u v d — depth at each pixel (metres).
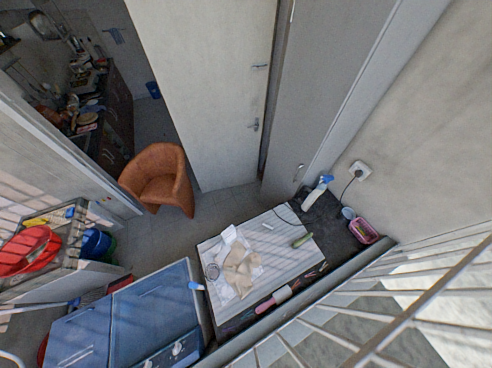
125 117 2.769
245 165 1.930
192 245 1.798
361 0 0.461
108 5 2.688
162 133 3.025
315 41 0.634
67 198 1.419
